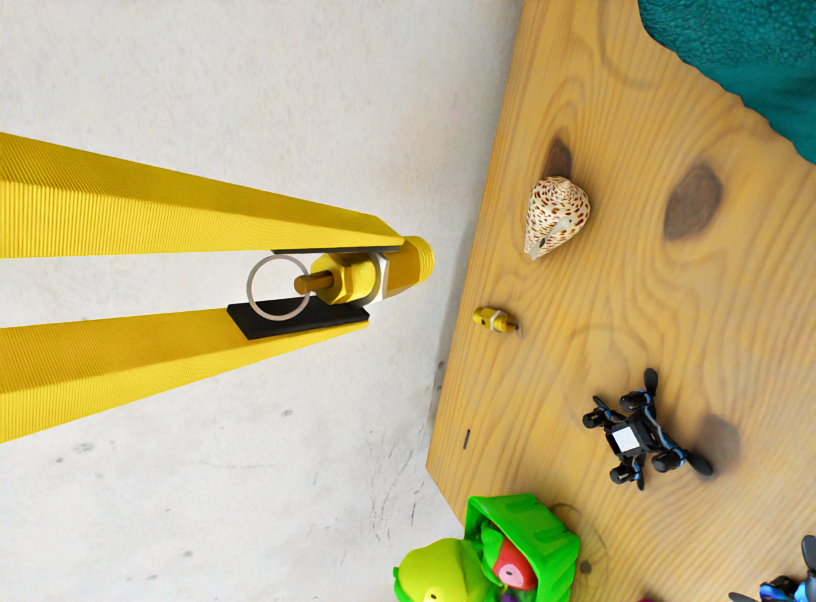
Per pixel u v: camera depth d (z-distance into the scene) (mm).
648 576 281
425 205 375
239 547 493
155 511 413
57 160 60
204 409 380
